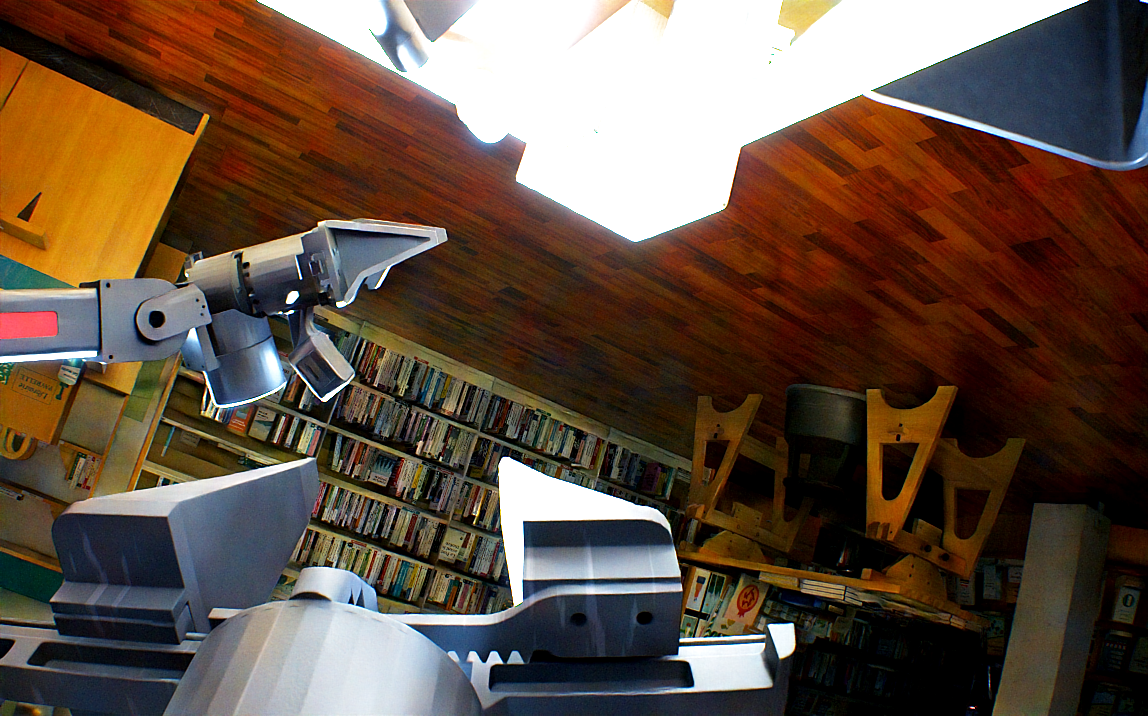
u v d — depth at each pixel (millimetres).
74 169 2560
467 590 5116
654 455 5864
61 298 544
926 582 3302
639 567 154
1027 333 2509
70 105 2564
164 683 150
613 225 599
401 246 615
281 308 652
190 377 4581
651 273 3028
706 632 3630
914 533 3274
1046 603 3856
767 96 569
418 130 2509
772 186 2210
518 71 634
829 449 3691
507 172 2609
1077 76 953
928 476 4508
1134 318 2179
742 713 151
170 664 159
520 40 594
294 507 221
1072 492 3957
